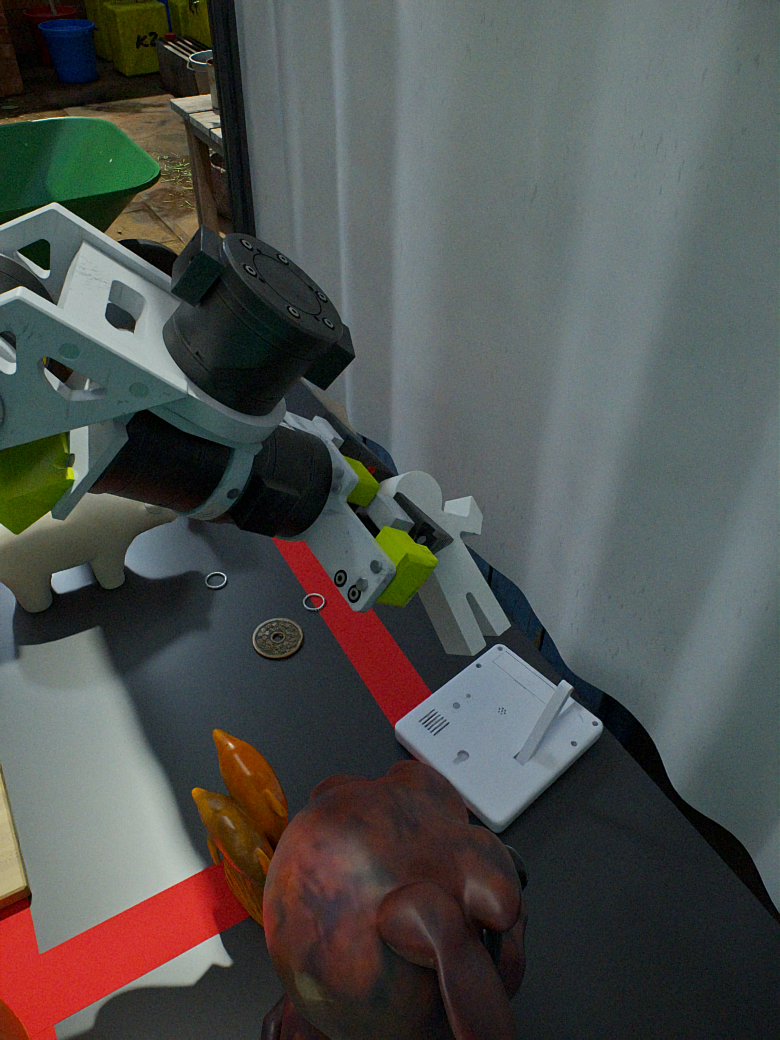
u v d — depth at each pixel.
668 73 0.367
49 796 0.517
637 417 0.450
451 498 0.682
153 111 4.044
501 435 0.597
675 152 0.374
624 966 0.448
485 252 0.532
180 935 0.456
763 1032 0.425
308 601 0.646
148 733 0.553
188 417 0.304
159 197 3.201
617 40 0.394
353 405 0.801
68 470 0.317
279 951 0.277
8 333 0.280
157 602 0.642
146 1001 0.431
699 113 0.355
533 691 0.565
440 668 0.599
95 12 4.601
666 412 0.435
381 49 0.573
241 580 0.661
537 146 0.463
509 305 0.535
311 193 0.728
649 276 0.412
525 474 0.594
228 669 0.594
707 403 0.415
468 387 0.604
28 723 0.557
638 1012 0.431
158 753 0.542
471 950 0.258
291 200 0.769
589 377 0.486
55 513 0.321
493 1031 0.245
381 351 0.732
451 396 0.622
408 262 0.620
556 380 0.526
